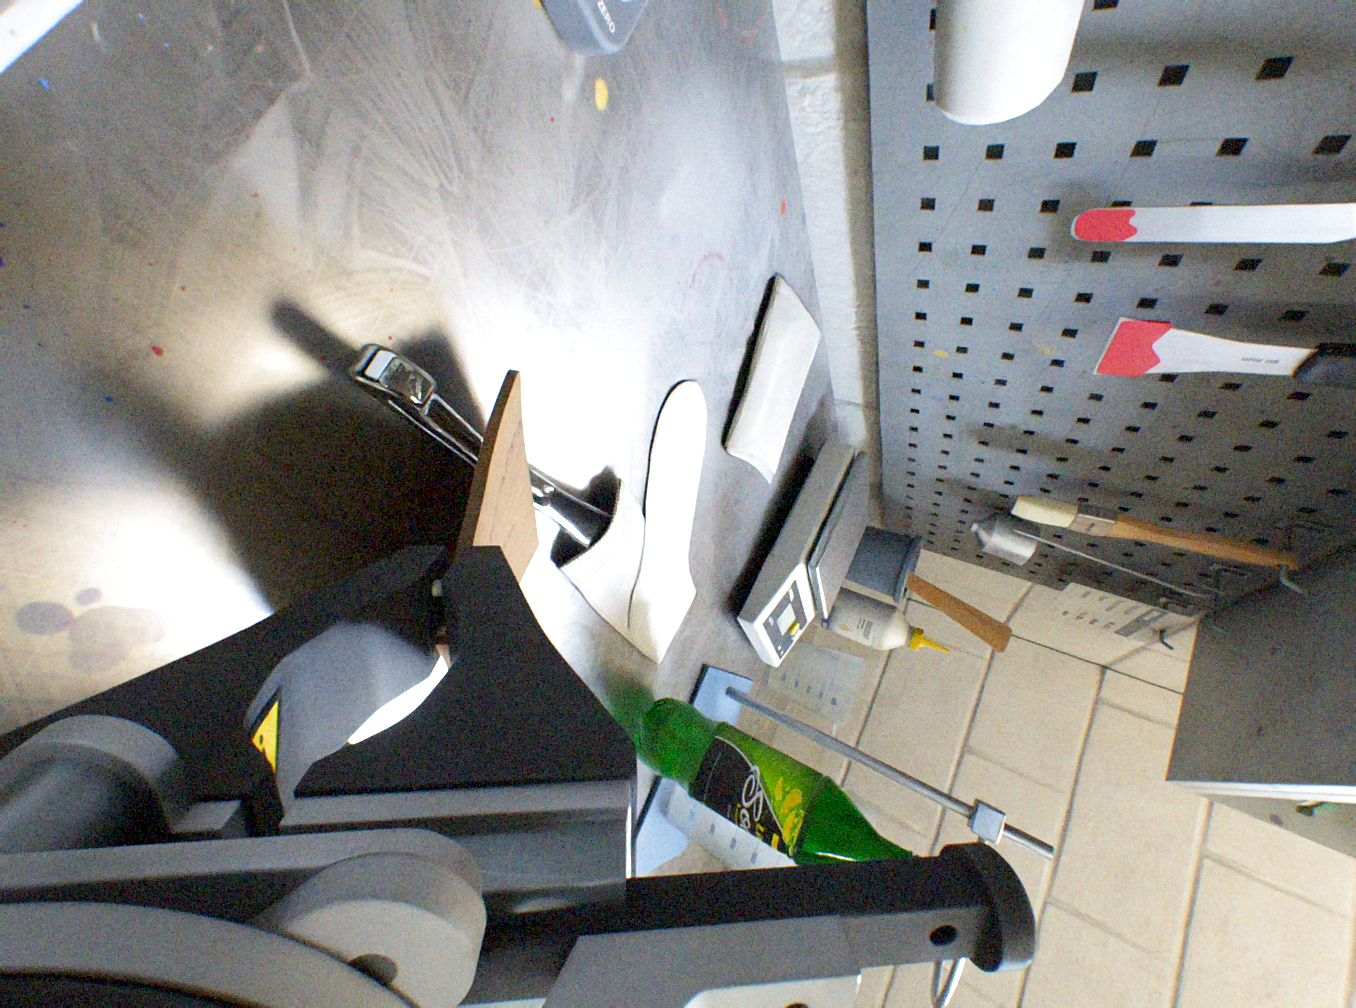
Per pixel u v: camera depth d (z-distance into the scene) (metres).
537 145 0.217
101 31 0.118
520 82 0.203
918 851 1.129
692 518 0.424
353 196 0.167
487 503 0.167
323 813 0.064
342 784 0.067
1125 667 1.102
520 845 0.063
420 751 0.072
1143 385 0.449
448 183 0.191
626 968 0.056
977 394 0.548
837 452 0.625
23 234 0.117
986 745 1.165
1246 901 0.948
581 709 0.081
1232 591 0.656
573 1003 0.053
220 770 0.068
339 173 0.163
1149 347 0.364
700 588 0.484
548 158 0.223
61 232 0.121
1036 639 1.190
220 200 0.142
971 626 0.807
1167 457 0.544
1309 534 0.516
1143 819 1.035
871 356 0.603
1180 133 0.294
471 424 0.228
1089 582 0.798
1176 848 1.004
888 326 0.519
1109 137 0.310
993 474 0.661
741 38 0.307
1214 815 1.006
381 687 0.116
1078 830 1.059
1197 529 0.582
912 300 0.478
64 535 0.135
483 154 0.199
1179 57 0.268
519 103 0.205
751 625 0.558
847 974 0.056
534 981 0.060
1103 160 0.321
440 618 0.134
